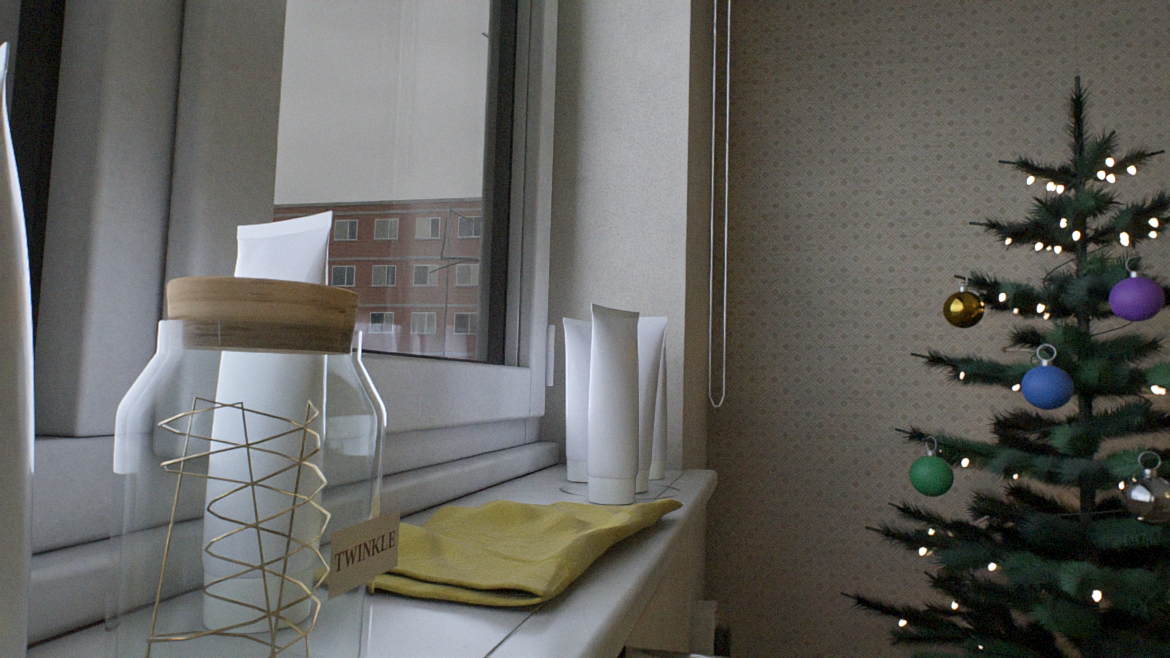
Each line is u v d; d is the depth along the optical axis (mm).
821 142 1357
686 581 1050
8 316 179
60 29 362
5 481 181
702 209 1238
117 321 361
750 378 1351
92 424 348
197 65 389
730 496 1342
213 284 228
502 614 355
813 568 1299
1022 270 1260
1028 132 1276
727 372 1362
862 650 1269
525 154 944
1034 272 1256
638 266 1029
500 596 370
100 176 352
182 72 392
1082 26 1270
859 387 1306
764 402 1342
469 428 782
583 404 841
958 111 1306
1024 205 1268
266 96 433
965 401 1264
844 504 1296
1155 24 1244
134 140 370
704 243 1279
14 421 183
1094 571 736
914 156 1317
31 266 349
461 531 512
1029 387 787
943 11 1326
